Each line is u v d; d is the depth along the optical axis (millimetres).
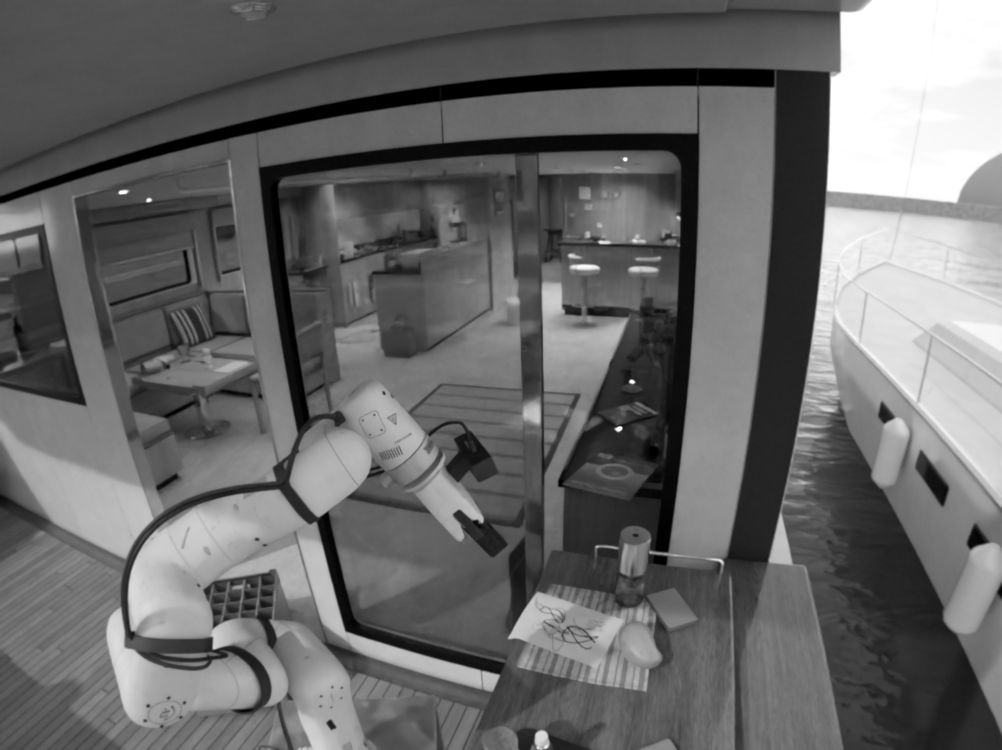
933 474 3255
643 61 1007
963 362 4156
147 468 2178
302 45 1041
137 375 3871
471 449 713
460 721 1708
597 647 1011
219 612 1937
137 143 1514
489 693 1825
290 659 749
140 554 517
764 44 915
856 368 5250
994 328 4330
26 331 3586
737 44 933
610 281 6845
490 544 755
